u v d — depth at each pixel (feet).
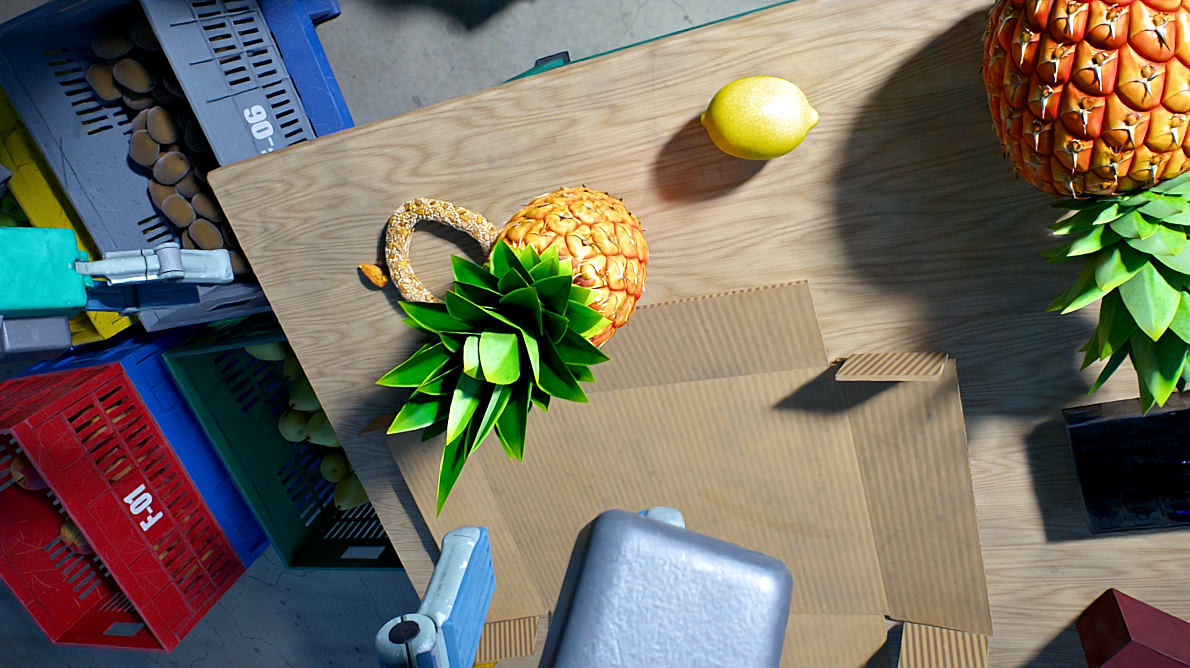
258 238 2.314
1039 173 1.319
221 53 4.006
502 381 1.208
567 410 2.245
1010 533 2.003
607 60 1.753
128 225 4.640
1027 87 1.253
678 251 1.915
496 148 1.934
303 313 2.403
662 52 1.700
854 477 2.053
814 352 1.902
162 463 5.120
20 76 4.172
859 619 2.277
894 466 1.977
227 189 2.262
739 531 2.262
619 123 1.806
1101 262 1.370
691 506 2.273
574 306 1.471
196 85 3.803
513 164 1.940
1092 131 1.207
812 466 2.077
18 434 4.311
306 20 4.322
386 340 2.350
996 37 1.298
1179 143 1.184
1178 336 1.373
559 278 1.381
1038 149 1.286
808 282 1.849
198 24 3.876
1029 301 1.710
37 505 5.440
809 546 2.209
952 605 2.107
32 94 4.218
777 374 1.977
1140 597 1.975
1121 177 1.241
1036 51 1.219
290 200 2.210
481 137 1.932
